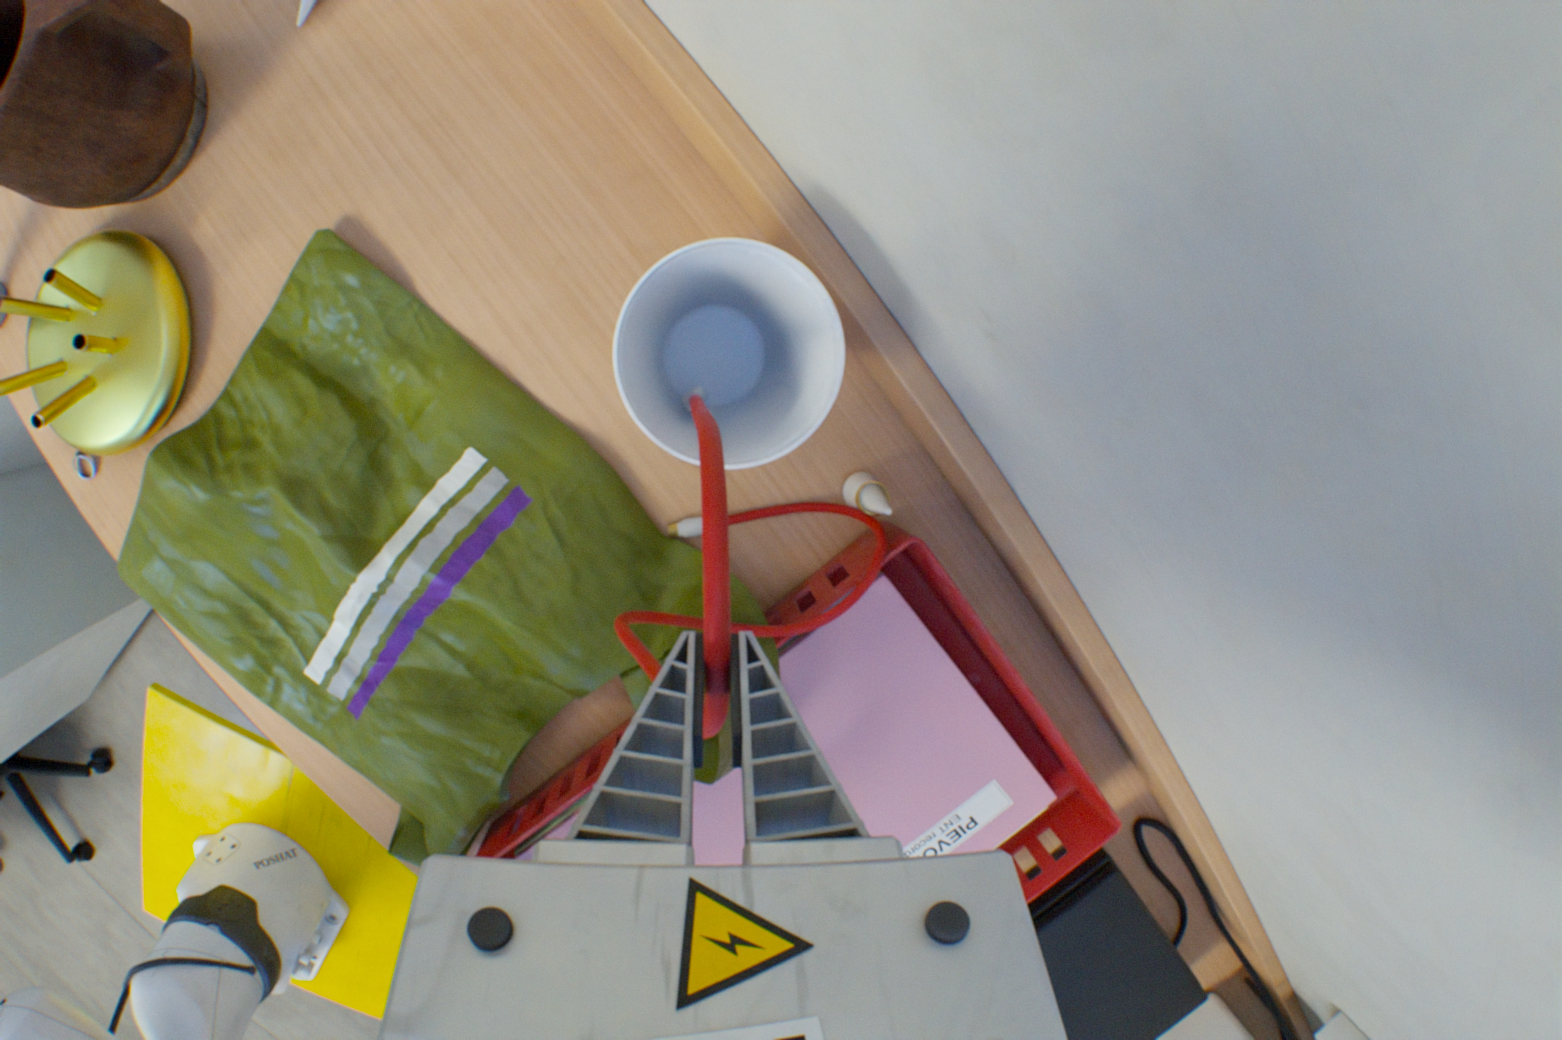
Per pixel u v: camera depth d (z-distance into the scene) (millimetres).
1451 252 80
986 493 404
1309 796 275
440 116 366
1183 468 211
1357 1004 385
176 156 321
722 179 394
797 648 439
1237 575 222
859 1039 75
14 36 202
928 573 451
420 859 444
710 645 163
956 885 94
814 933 87
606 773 135
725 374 422
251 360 372
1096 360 216
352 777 450
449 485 395
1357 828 241
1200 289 147
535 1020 74
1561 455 78
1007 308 248
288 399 371
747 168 345
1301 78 84
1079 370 232
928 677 457
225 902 501
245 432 367
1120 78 120
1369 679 177
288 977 562
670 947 84
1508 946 154
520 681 448
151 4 219
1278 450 159
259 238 363
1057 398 265
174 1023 381
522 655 425
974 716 470
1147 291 166
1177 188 130
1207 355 161
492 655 438
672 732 147
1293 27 78
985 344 291
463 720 430
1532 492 88
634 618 338
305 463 369
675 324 410
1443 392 98
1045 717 441
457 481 396
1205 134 112
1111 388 220
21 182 229
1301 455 151
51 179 243
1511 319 75
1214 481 198
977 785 484
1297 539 174
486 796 429
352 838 618
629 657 411
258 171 353
